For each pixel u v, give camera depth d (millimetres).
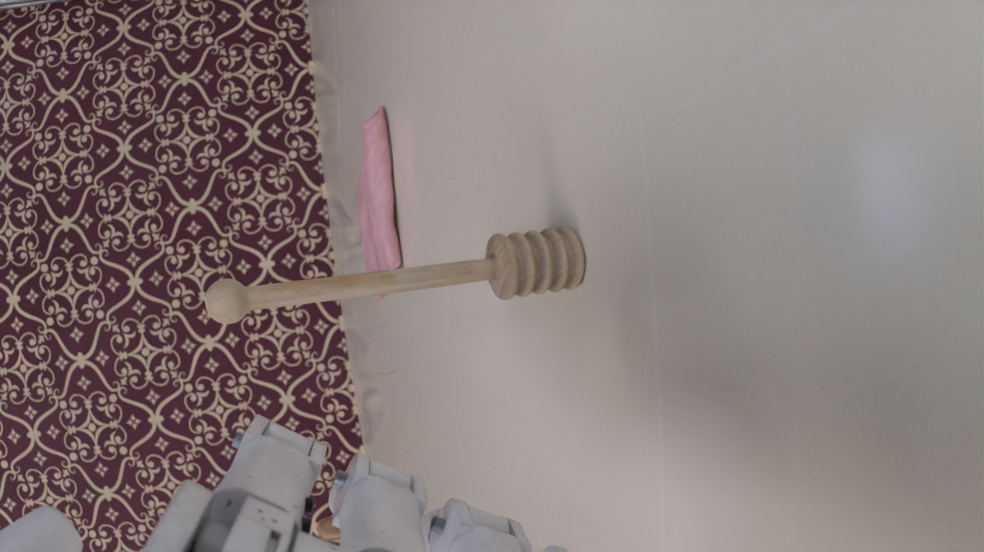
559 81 189
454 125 283
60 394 595
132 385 626
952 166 78
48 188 605
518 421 257
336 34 547
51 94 610
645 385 167
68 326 605
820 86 101
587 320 193
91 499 595
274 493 78
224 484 75
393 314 454
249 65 697
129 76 646
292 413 687
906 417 90
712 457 143
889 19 83
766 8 109
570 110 186
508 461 273
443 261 324
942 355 83
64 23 617
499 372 270
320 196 717
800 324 113
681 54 135
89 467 599
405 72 348
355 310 619
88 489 595
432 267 180
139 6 652
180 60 668
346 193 583
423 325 379
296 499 82
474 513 112
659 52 143
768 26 109
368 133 391
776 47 109
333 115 607
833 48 96
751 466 130
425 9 301
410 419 450
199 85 675
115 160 636
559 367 215
